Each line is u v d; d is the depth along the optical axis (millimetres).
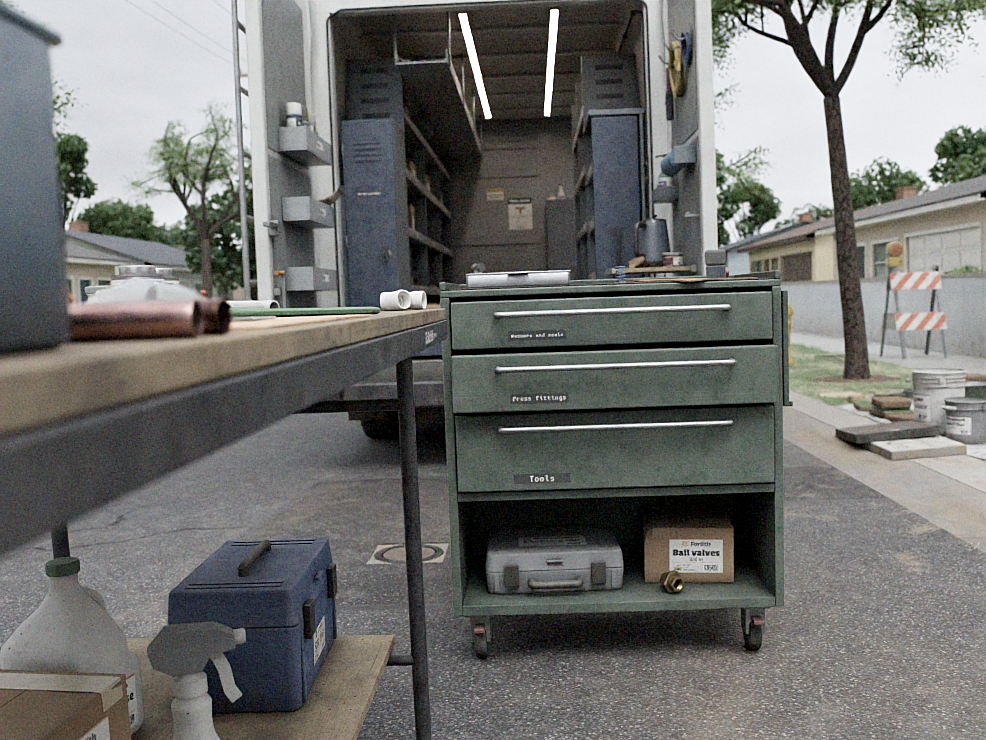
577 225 6994
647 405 2105
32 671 1187
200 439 445
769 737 1817
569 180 8402
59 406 320
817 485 4132
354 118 5406
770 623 2448
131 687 1323
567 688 2093
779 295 2137
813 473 4402
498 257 8473
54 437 308
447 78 5311
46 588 2975
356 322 872
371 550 3333
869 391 7490
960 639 2266
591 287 2150
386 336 1031
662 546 2323
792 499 3880
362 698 1438
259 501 4236
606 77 5499
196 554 3350
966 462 4439
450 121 6613
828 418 6172
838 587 2715
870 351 12094
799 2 7881
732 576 2306
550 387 2109
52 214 416
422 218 6431
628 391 2104
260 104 3786
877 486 4060
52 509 304
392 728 1924
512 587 2290
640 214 5026
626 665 2211
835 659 2187
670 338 2137
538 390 2110
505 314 2103
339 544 3431
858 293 8515
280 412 587
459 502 2244
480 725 1924
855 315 8541
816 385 8251
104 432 344
